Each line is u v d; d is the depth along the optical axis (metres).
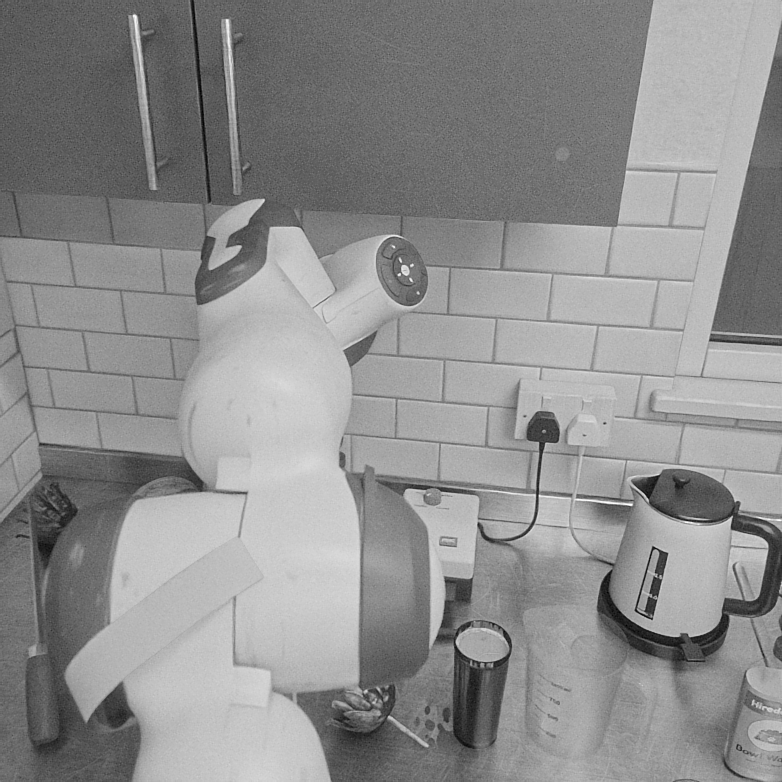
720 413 1.296
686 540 1.126
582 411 1.302
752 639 1.230
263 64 0.882
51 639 0.444
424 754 1.049
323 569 0.437
